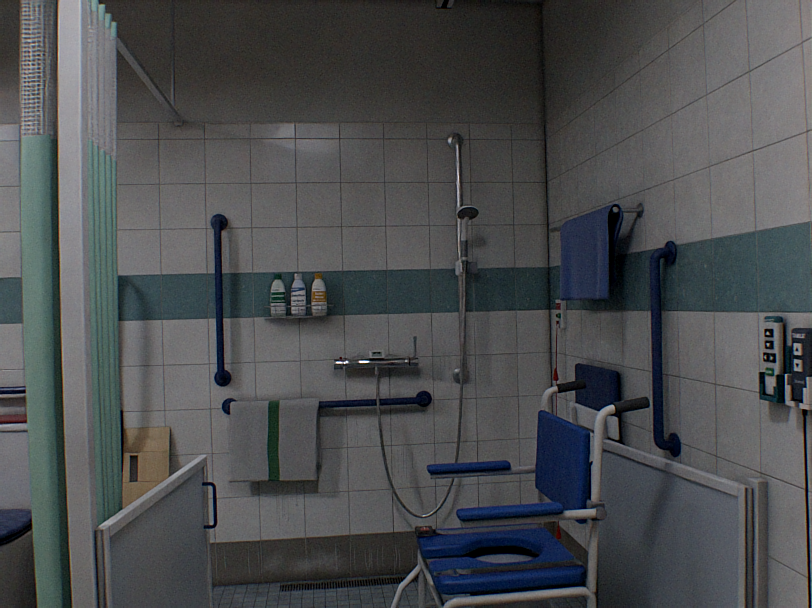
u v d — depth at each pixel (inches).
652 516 83.17
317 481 125.69
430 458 128.33
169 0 122.93
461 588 71.96
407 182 128.10
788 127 62.61
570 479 77.33
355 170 126.86
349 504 126.43
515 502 130.33
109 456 68.95
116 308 73.73
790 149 62.46
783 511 64.53
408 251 128.01
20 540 99.53
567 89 119.31
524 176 130.87
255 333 124.45
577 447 75.69
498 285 130.12
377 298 127.25
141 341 121.94
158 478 119.98
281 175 125.17
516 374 130.47
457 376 128.65
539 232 131.17
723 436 74.57
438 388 128.58
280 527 124.81
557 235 126.22
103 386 66.97
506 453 130.15
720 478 71.49
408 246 128.01
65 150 58.61
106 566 60.04
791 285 62.95
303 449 122.32
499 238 130.19
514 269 130.53
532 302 130.92
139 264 121.95
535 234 131.07
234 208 124.10
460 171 126.24
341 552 126.17
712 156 75.37
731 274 72.48
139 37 122.24
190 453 122.89
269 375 124.72
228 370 123.82
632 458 86.55
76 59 58.75
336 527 126.08
